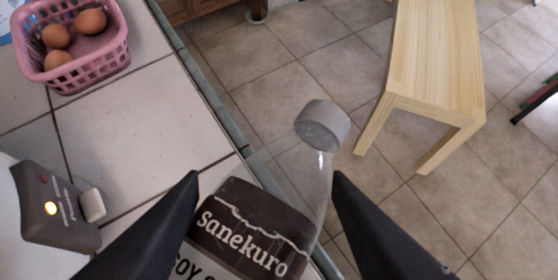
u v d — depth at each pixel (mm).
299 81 1476
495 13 1880
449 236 1108
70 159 357
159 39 469
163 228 101
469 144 1330
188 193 136
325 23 1704
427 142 1327
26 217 202
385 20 1749
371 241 98
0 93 405
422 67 958
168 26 483
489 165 1275
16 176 218
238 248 130
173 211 113
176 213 116
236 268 126
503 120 1410
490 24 1811
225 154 371
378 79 1505
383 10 1799
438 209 1166
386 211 1159
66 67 351
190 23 1668
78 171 349
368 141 1168
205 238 132
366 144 1190
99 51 366
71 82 382
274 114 1373
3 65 434
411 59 974
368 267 99
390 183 1221
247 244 131
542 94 1208
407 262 83
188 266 125
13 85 414
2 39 565
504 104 1464
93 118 389
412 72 944
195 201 149
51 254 223
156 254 91
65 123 383
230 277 123
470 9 1150
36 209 207
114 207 329
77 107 397
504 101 1475
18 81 418
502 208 1170
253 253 129
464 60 988
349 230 125
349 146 1304
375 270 92
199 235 133
